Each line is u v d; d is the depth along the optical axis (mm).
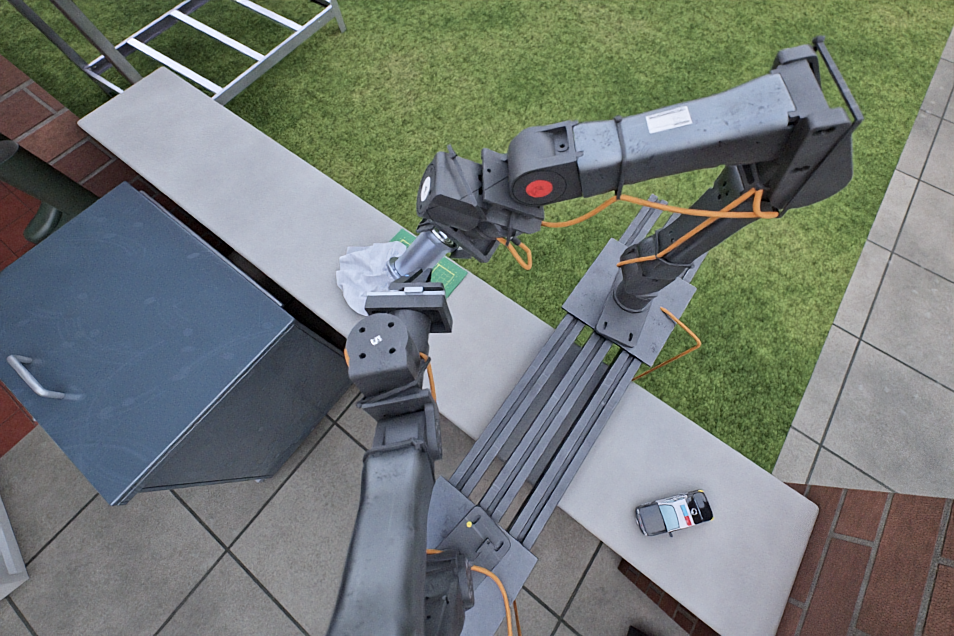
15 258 1522
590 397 678
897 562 481
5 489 1207
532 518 590
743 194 396
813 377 1350
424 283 477
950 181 1680
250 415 908
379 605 233
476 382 702
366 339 372
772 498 631
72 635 1068
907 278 1499
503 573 552
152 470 721
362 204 852
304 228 828
